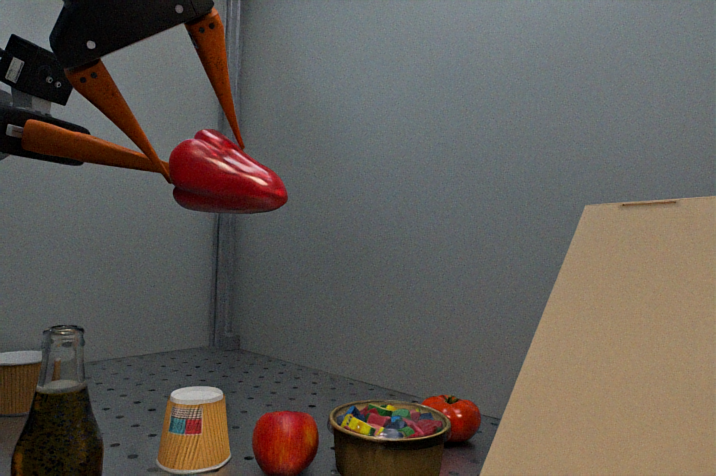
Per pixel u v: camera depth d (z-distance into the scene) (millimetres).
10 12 1006
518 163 840
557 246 793
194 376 1040
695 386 345
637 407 372
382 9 1043
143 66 1202
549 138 807
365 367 1038
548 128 809
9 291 1012
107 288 1149
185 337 1291
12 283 1015
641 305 408
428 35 966
